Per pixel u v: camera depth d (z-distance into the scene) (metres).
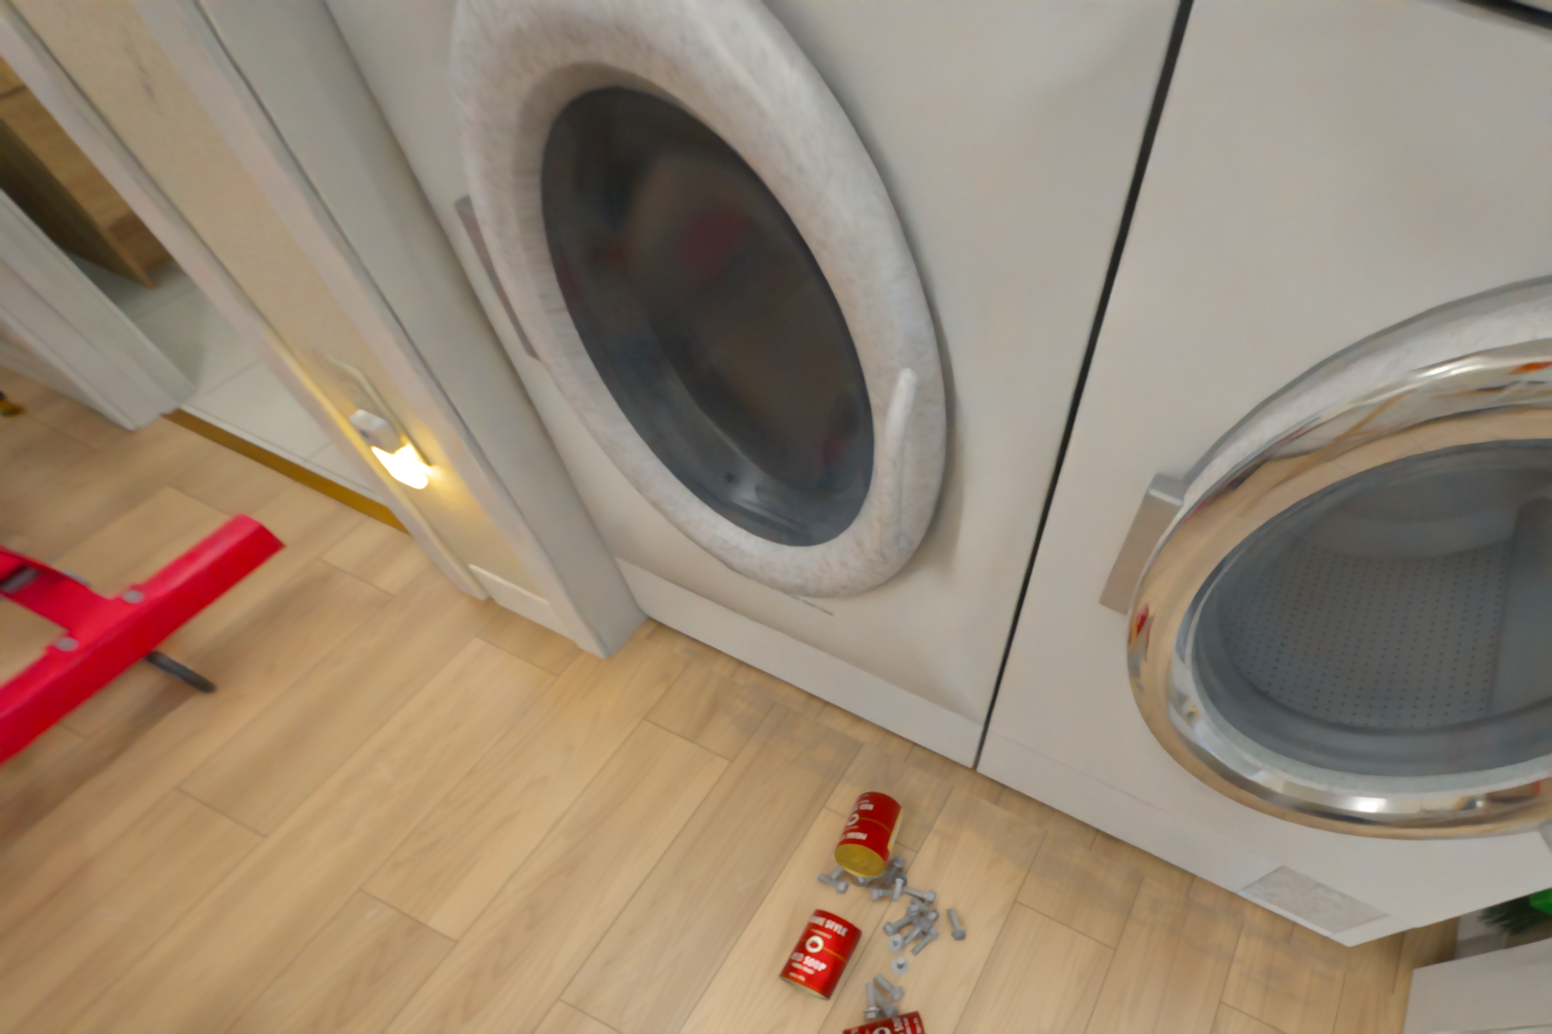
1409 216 0.317
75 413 1.157
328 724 0.965
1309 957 0.956
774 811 0.973
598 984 0.854
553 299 0.563
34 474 1.096
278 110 0.471
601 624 0.999
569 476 0.830
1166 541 0.484
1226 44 0.298
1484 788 0.561
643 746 0.996
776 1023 0.854
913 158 0.387
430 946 0.854
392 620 1.045
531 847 0.918
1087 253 0.388
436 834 0.914
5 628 0.980
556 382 0.630
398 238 0.566
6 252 0.952
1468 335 0.326
